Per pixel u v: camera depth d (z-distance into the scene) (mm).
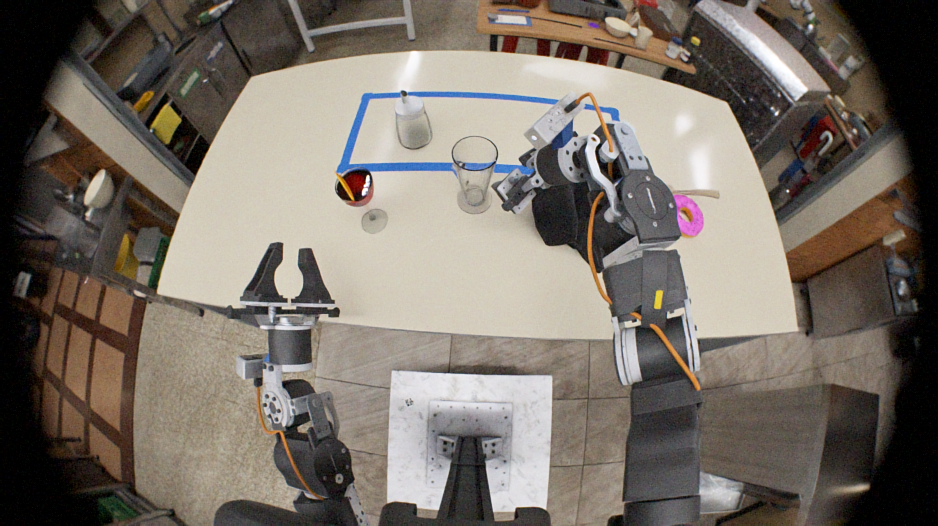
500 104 753
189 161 1456
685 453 182
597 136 312
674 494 166
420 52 843
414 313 584
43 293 1376
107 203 735
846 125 1016
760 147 1106
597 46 1011
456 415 826
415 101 618
